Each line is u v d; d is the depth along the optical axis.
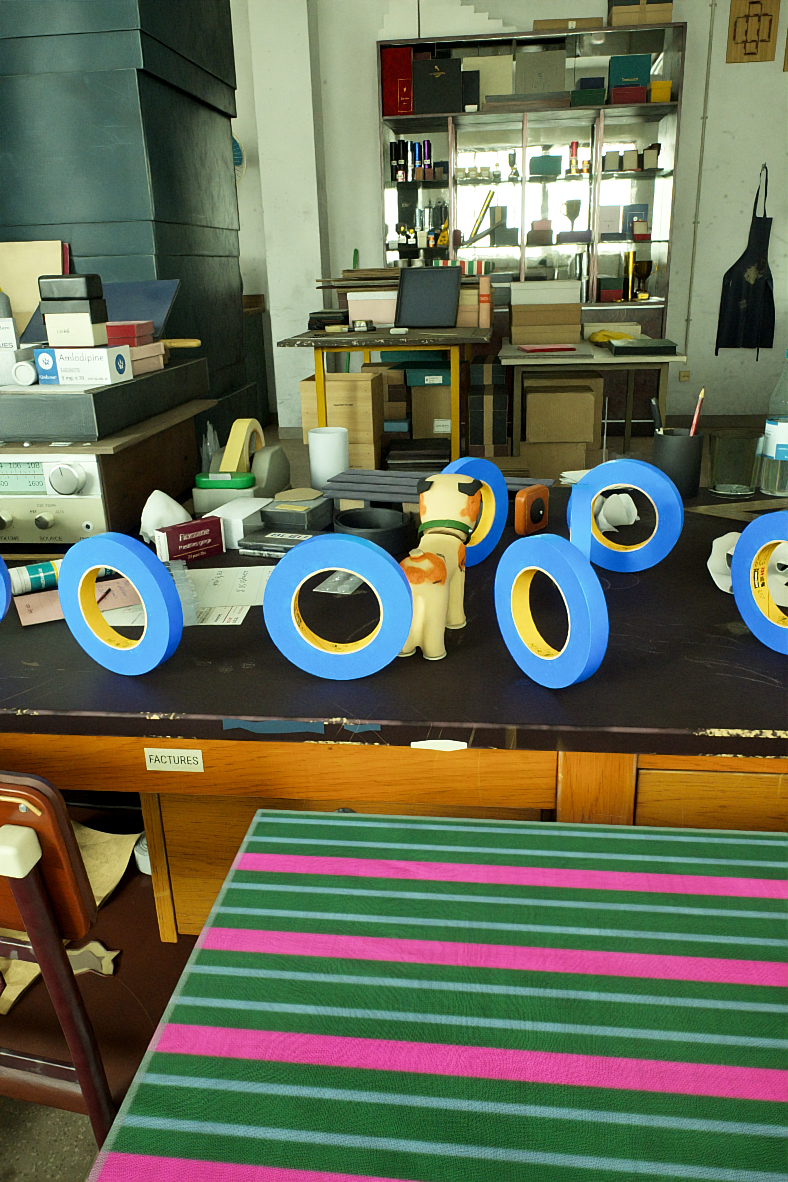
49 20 1.434
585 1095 0.425
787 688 0.748
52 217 1.534
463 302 3.763
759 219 5.576
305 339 3.366
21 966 0.884
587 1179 0.386
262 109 5.450
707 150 5.529
